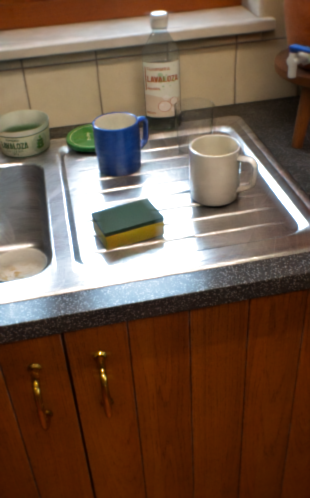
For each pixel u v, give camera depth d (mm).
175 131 1176
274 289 785
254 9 1210
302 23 971
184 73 1226
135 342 815
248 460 1042
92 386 848
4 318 735
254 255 811
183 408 920
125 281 782
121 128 1060
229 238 863
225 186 909
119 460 962
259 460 1049
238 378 906
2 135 1080
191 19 1204
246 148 1098
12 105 1189
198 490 1063
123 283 781
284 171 1009
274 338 871
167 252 841
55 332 747
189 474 1028
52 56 1150
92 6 1216
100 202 970
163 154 1106
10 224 1156
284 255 814
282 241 838
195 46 1198
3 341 738
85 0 1206
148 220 852
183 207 942
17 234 1170
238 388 920
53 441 900
